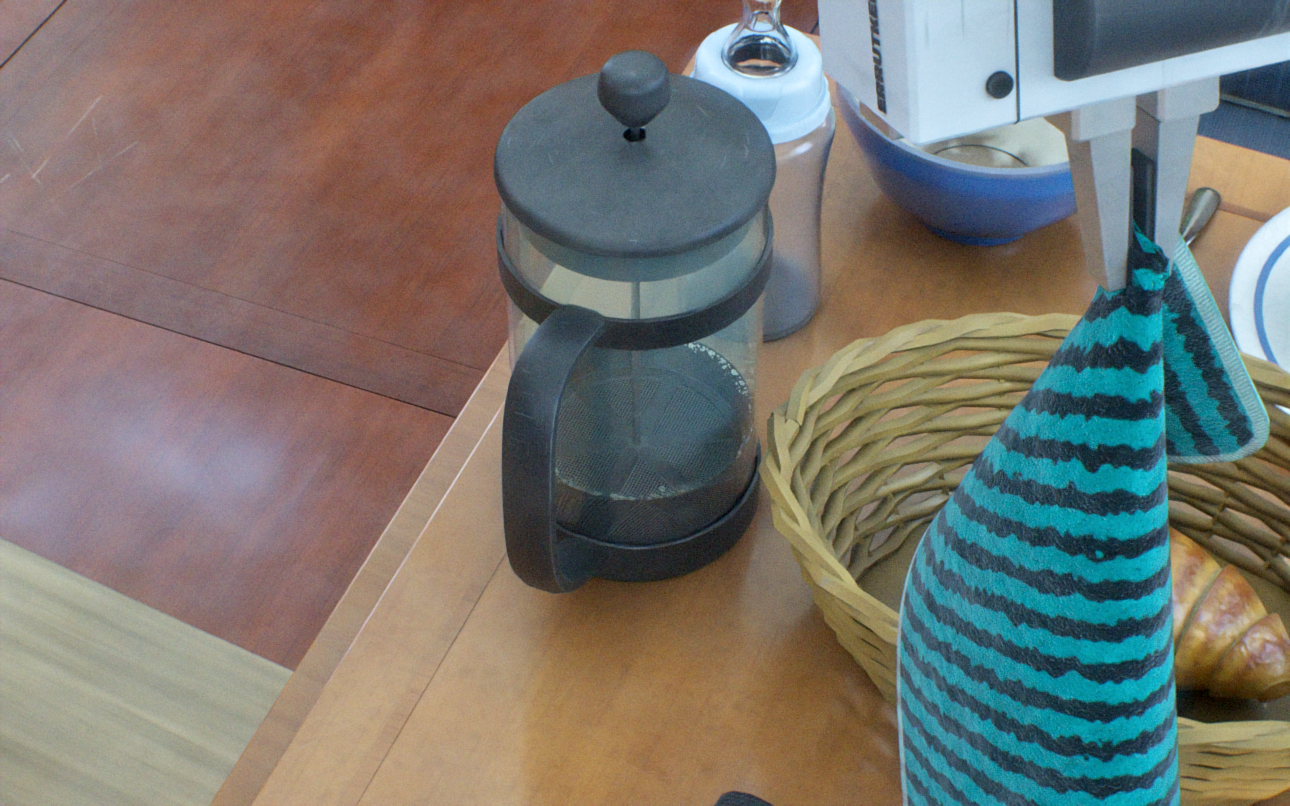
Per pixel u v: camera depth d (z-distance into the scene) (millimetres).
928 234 1015
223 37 2293
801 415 827
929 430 876
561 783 814
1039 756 618
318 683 872
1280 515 859
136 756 1027
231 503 1859
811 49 892
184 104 2218
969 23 465
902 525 886
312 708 837
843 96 965
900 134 490
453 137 2178
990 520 608
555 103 797
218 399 1940
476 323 2003
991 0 464
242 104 2217
